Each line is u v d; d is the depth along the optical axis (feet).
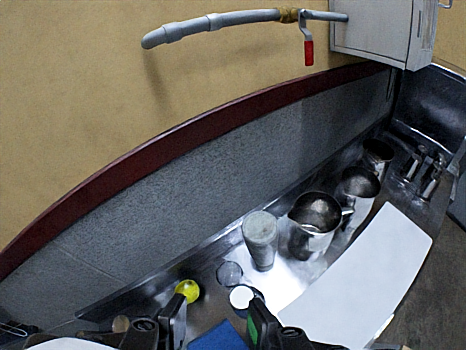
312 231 1.734
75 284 0.996
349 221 1.381
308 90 1.179
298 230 1.285
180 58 0.686
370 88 1.705
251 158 1.296
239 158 1.232
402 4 0.426
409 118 2.169
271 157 1.412
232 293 0.960
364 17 0.675
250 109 1.026
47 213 0.644
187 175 1.078
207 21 0.503
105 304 1.220
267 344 0.197
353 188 1.672
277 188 1.732
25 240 0.596
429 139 1.974
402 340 2.087
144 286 1.371
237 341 1.166
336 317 1.139
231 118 0.995
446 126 1.589
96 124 0.643
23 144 0.452
